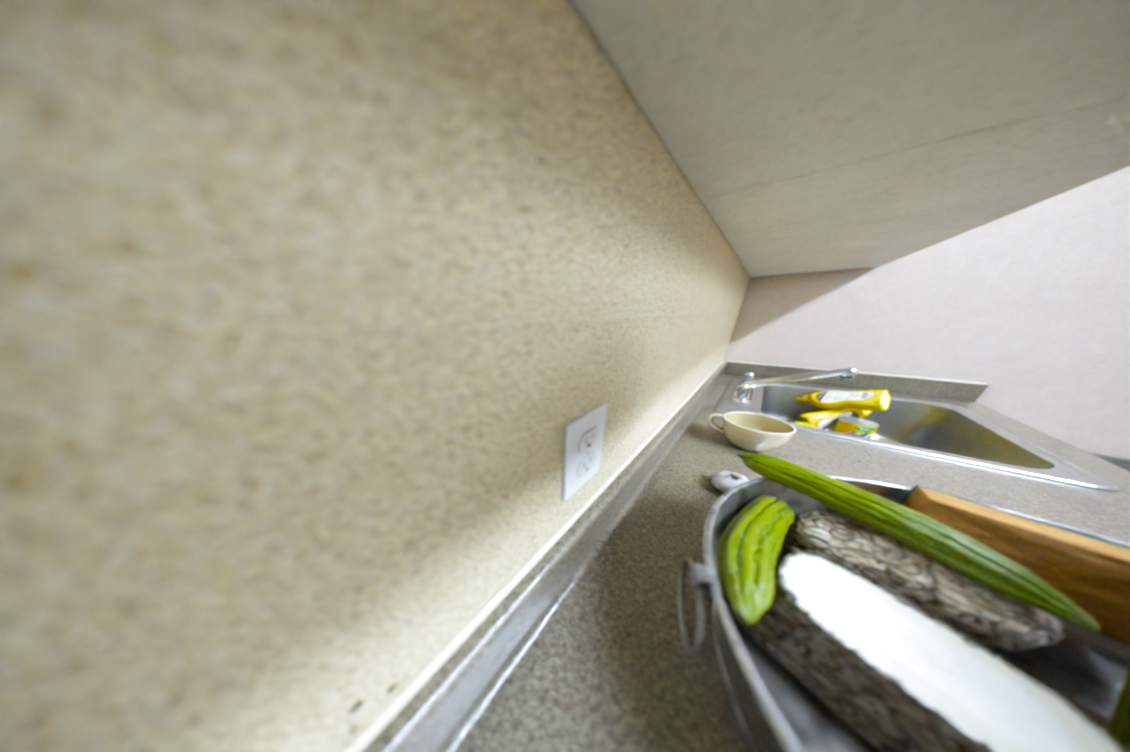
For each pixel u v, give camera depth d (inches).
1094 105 6.45
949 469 17.48
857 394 30.57
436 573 5.64
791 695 7.35
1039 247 24.76
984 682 5.44
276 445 2.99
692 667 7.97
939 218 14.49
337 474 3.57
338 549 3.88
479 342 4.75
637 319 10.19
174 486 2.50
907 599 7.66
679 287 13.13
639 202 7.65
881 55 5.08
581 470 9.57
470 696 6.86
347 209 2.86
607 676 7.81
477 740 6.67
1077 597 7.44
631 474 13.93
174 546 2.62
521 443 6.65
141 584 2.52
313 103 2.47
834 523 9.40
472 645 6.77
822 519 9.57
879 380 33.60
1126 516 13.37
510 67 3.79
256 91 2.21
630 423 13.54
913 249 22.11
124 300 2.04
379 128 2.87
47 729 2.35
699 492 15.66
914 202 12.22
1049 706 5.15
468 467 5.45
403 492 4.44
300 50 2.32
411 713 5.63
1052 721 4.97
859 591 6.97
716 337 29.58
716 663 8.05
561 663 8.11
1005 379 28.22
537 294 5.52
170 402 2.34
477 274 4.30
